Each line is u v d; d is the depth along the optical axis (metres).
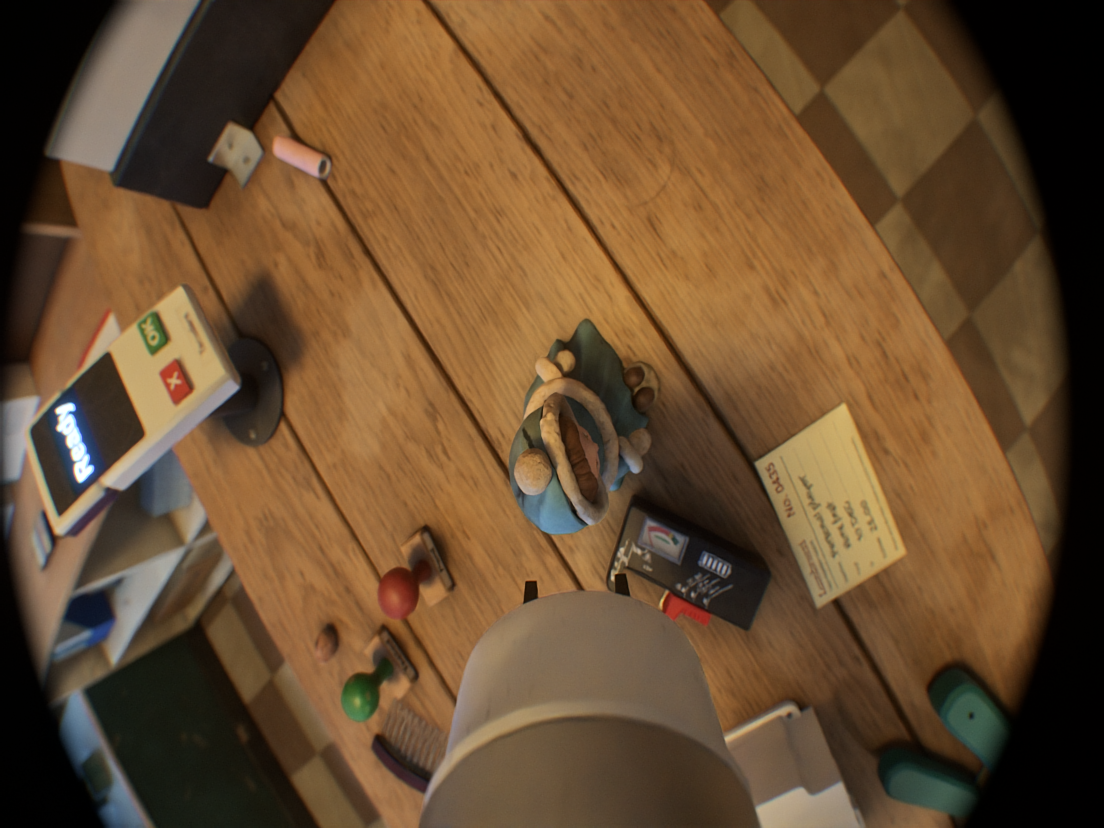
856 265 0.317
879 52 1.054
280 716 1.751
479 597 0.415
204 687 1.699
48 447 0.304
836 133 1.105
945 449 0.310
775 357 0.337
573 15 0.351
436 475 0.416
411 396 0.415
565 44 0.354
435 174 0.391
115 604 1.329
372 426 0.428
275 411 0.449
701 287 0.346
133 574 1.285
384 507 0.432
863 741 0.341
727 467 0.352
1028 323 1.012
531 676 0.114
